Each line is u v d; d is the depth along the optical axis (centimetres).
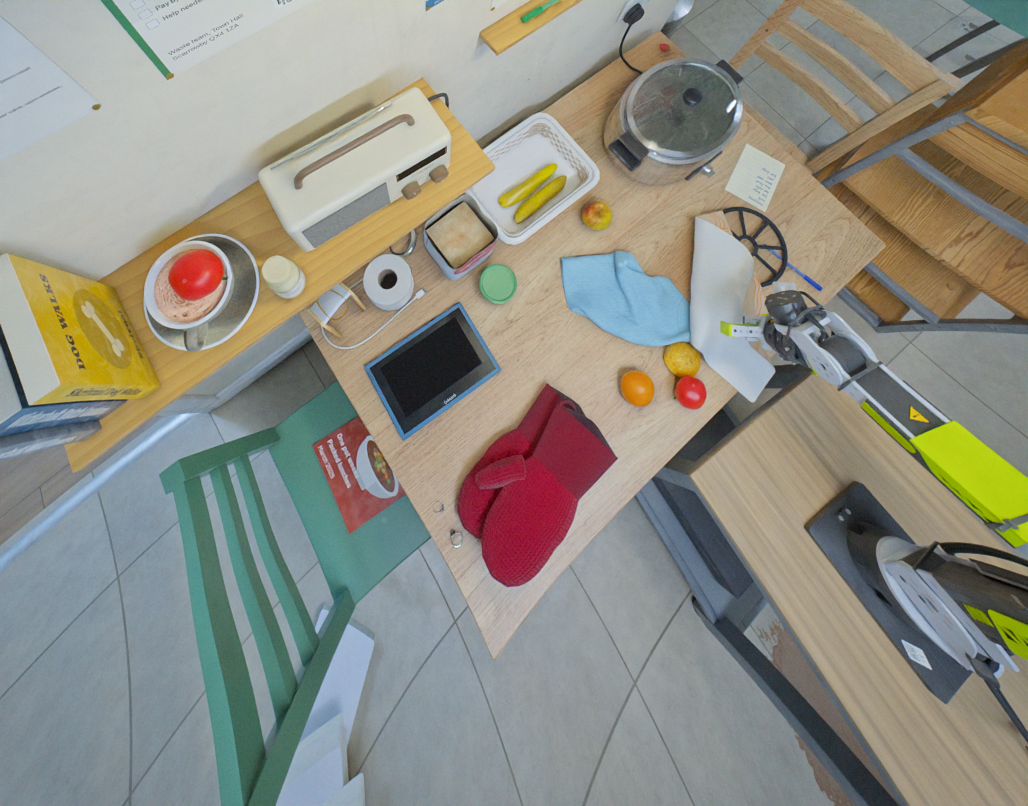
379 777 160.8
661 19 174.7
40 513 179.8
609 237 142.1
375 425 123.6
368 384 127.0
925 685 110.5
